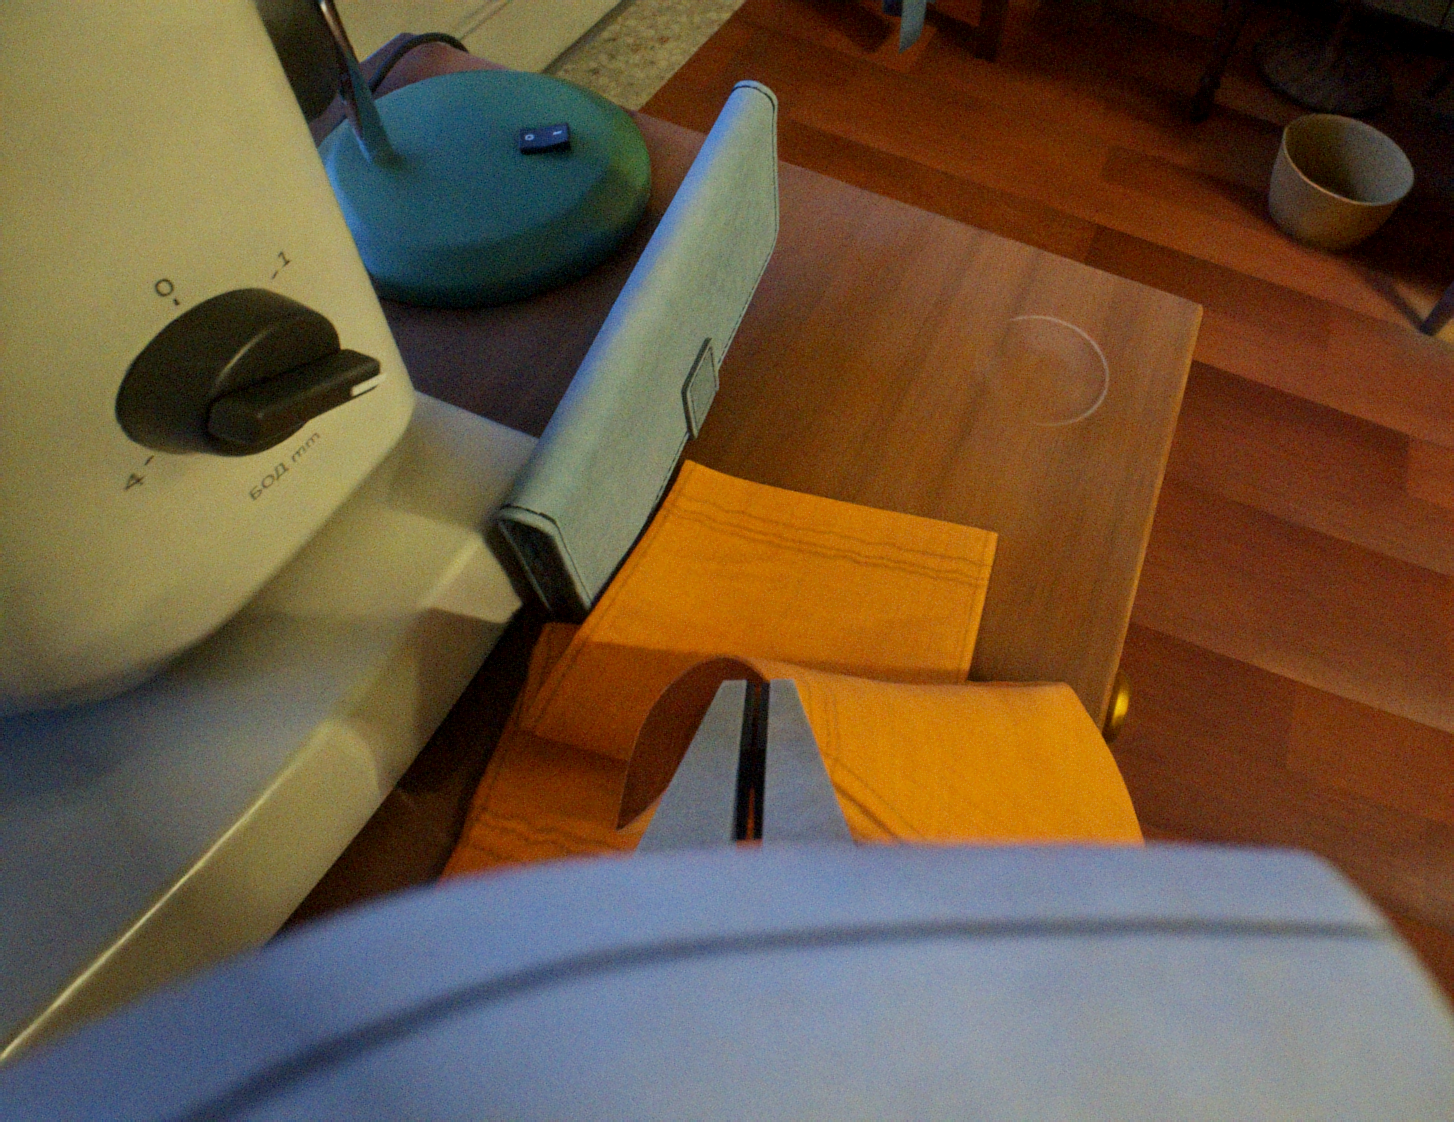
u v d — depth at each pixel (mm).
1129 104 1869
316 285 261
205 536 257
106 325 215
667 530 389
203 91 214
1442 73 1999
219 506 257
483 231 448
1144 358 502
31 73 191
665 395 377
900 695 294
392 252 436
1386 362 1546
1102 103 1856
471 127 487
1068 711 340
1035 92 1842
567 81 532
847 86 1756
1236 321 1547
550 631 346
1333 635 1224
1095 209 1659
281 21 250
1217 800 1070
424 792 324
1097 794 331
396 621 292
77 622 242
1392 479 1399
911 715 287
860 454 437
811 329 477
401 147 471
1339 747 1132
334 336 250
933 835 263
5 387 206
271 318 232
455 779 327
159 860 255
